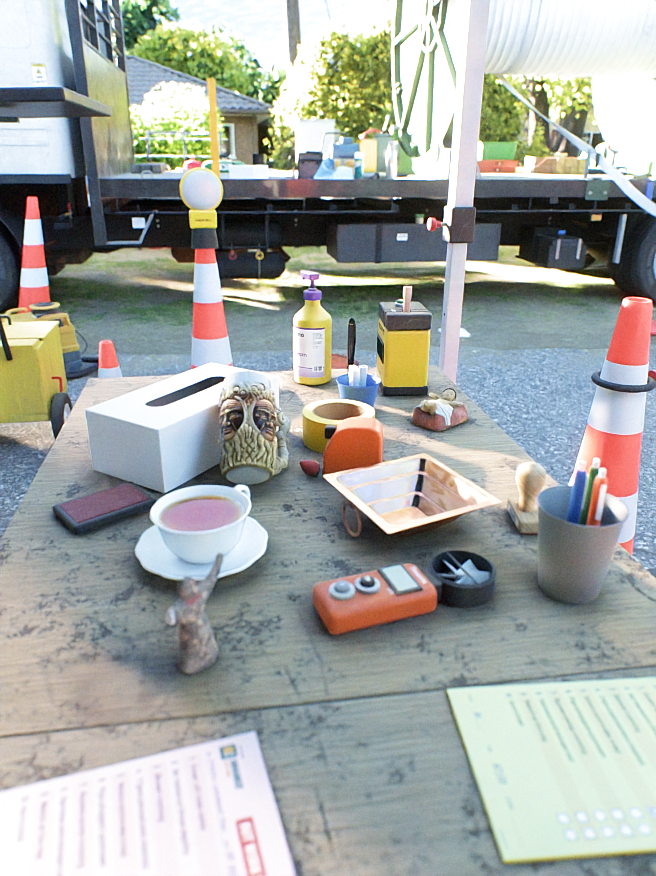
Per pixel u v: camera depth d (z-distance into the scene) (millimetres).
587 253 7217
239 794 466
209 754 497
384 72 10396
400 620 645
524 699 549
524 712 536
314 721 530
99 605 663
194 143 12745
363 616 622
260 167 4782
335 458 908
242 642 615
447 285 1426
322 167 4836
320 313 1249
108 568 722
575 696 553
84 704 544
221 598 675
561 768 488
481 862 426
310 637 622
